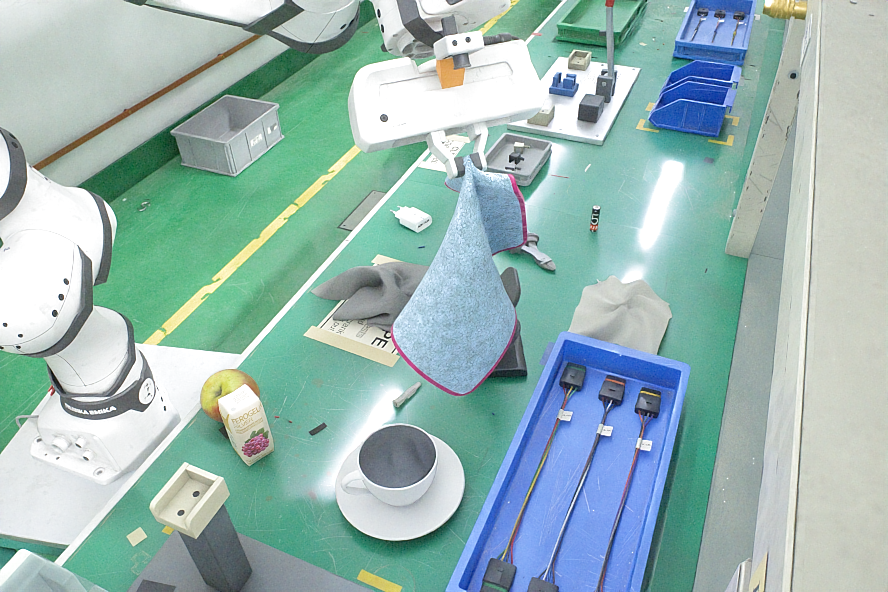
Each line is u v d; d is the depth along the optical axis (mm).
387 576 754
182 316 2292
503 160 1417
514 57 703
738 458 860
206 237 2636
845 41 555
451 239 703
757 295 1093
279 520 810
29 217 812
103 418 951
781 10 826
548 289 1115
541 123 1511
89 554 781
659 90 1672
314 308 1095
